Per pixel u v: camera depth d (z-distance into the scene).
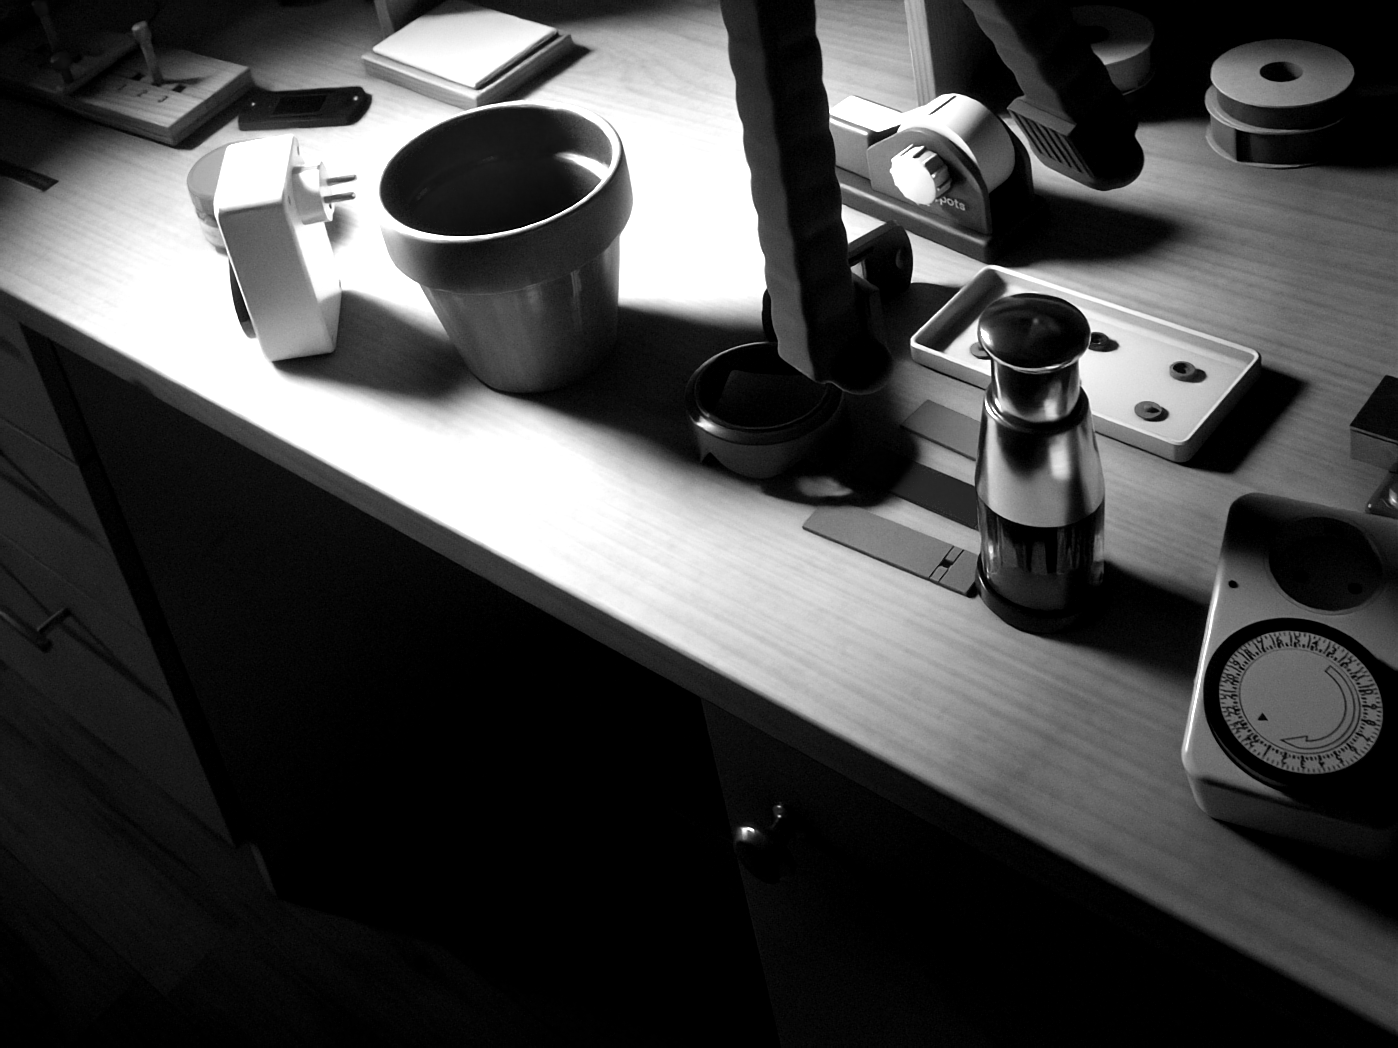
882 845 0.886
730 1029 1.509
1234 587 0.738
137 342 1.200
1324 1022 0.670
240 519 1.599
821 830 0.920
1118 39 1.127
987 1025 0.897
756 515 0.930
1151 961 0.778
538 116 1.085
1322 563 0.746
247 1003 1.644
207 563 1.583
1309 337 0.936
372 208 1.263
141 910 1.757
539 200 1.104
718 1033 1.509
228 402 1.121
